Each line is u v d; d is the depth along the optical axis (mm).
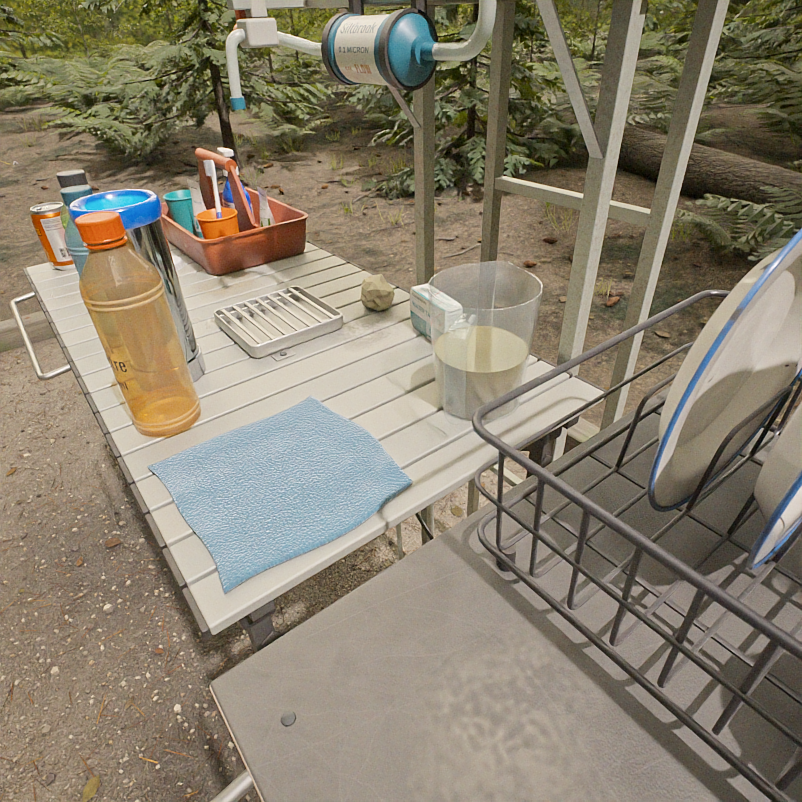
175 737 1096
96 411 656
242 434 598
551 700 312
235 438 593
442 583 379
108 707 1150
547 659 332
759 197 3195
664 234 694
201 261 1006
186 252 1070
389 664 333
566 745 292
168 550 476
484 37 430
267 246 1016
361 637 348
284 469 551
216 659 1228
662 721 300
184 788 1022
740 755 285
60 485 1721
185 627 1297
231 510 507
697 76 589
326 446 578
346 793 278
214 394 675
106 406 663
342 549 471
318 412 626
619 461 431
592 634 318
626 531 254
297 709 313
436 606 364
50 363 2363
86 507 1637
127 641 1273
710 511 424
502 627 350
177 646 1258
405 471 547
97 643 1271
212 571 460
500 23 758
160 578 1415
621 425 515
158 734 1099
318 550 469
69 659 1241
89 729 1115
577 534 384
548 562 390
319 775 285
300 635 351
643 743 292
